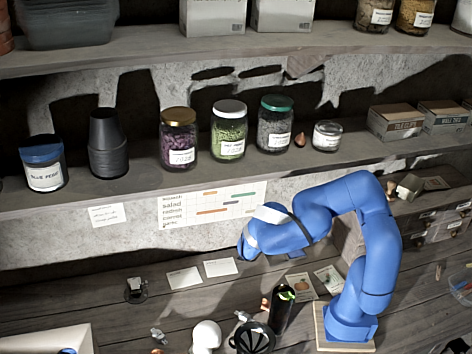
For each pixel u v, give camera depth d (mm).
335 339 1150
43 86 951
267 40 861
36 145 877
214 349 1113
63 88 971
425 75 1323
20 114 969
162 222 1315
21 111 966
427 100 1392
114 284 1297
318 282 1358
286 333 1188
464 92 1433
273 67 1129
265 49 826
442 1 1174
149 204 1260
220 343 1126
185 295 1284
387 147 1163
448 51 982
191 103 1112
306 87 1201
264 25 899
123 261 1360
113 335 1141
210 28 850
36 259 1238
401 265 1435
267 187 1377
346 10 1095
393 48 923
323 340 1152
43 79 942
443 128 1245
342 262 1438
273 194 1404
